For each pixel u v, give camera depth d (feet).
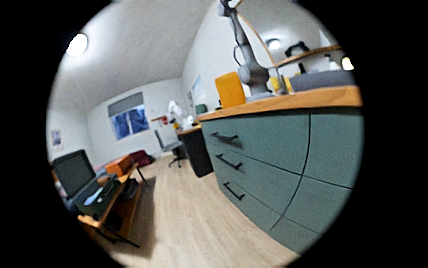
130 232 0.876
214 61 3.216
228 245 0.821
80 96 1.987
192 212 2.141
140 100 7.327
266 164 0.772
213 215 1.907
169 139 8.752
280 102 0.459
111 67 2.697
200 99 5.936
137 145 7.491
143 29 1.679
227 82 1.324
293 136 0.462
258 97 0.773
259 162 0.865
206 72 4.126
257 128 0.793
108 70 2.710
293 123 0.444
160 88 8.068
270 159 0.714
